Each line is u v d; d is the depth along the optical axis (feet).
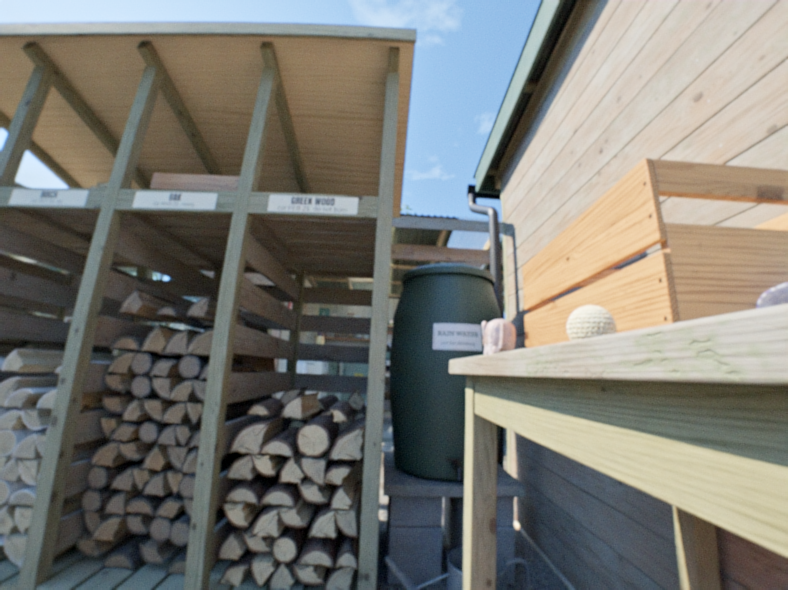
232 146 5.405
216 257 5.776
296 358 5.942
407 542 3.832
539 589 3.666
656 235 1.044
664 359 0.509
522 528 5.004
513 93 5.292
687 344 0.467
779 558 1.644
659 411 0.640
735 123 2.035
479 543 1.879
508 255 6.489
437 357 4.268
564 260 1.716
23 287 3.942
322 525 3.152
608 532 3.066
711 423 0.525
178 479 3.302
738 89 2.009
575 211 4.078
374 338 3.335
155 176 4.133
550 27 4.051
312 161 5.707
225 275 3.412
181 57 4.068
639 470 0.679
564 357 0.826
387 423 15.961
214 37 3.860
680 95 2.477
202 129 5.090
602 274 2.319
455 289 4.543
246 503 3.241
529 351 1.042
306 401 3.623
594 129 3.680
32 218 4.020
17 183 4.082
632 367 0.581
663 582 2.377
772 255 1.014
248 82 4.401
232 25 3.715
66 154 5.501
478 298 4.563
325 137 5.248
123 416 3.364
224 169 5.873
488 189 7.581
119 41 3.862
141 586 2.856
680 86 2.474
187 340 3.645
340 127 5.075
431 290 4.604
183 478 3.268
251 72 4.273
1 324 3.695
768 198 1.064
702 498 0.528
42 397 3.324
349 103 4.699
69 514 3.141
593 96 3.693
